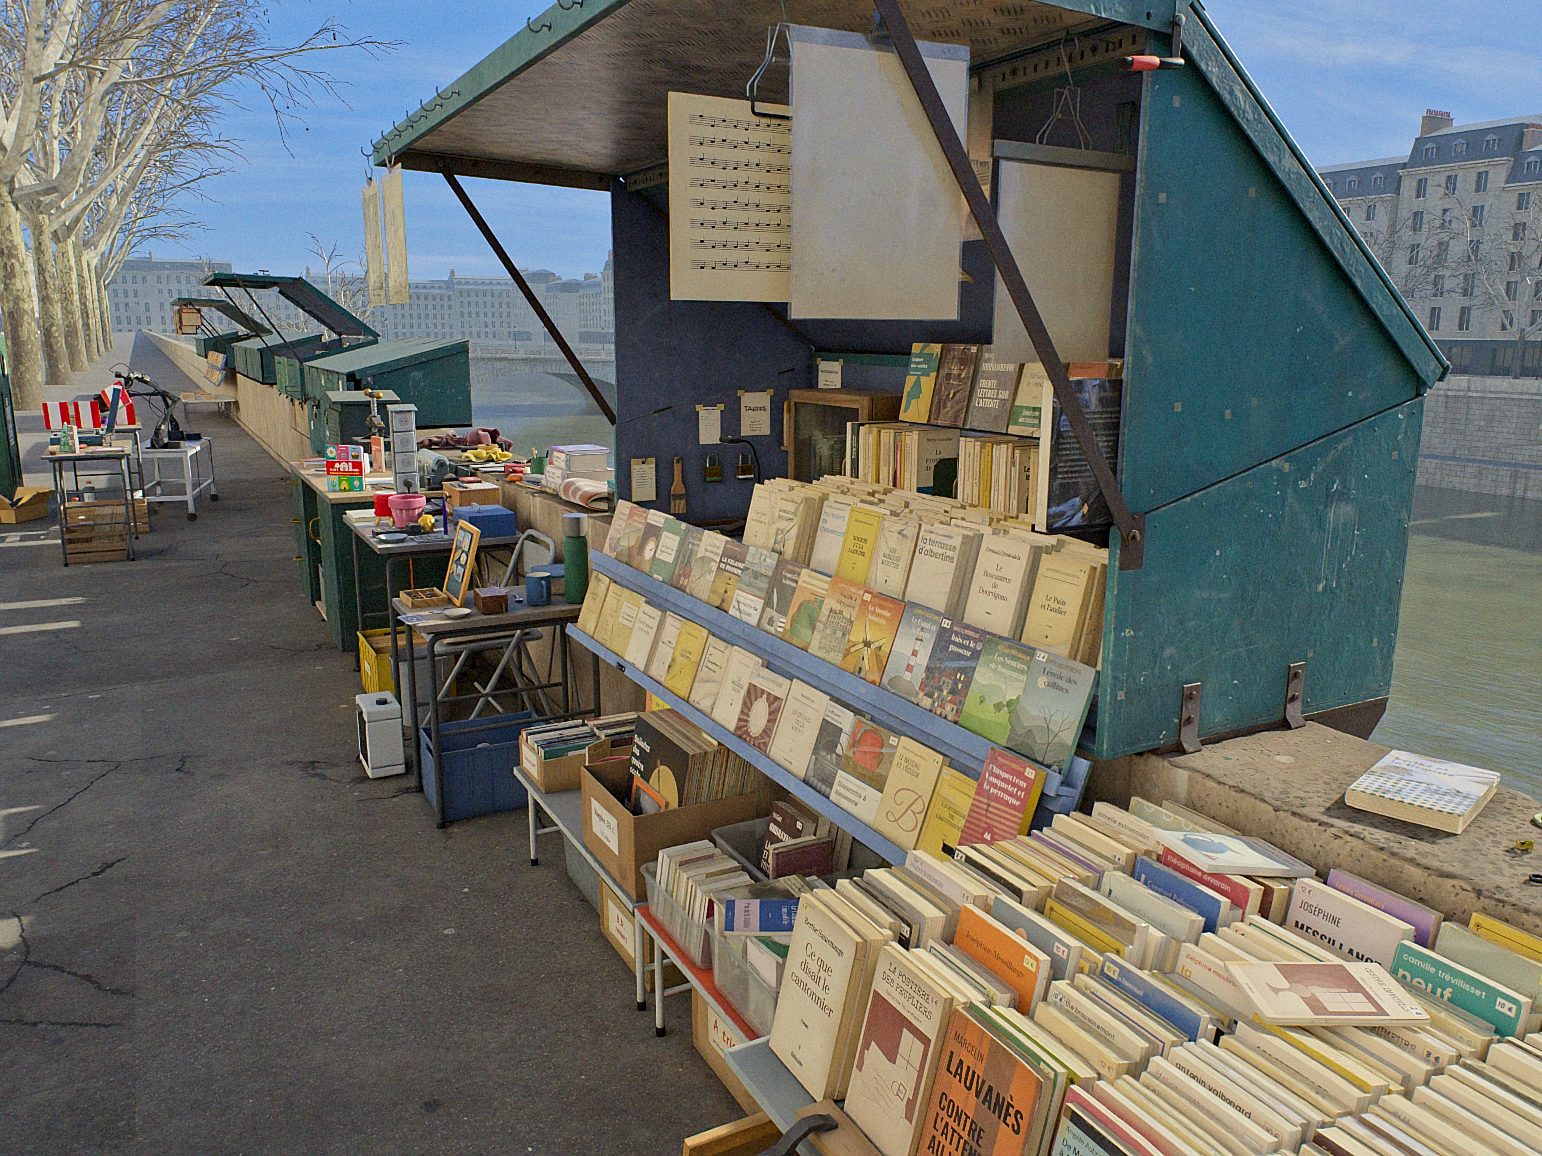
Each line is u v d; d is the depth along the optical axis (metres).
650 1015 2.605
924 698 1.989
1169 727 1.753
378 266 2.865
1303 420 1.774
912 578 2.238
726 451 3.516
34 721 4.533
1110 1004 1.217
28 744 4.283
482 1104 2.304
